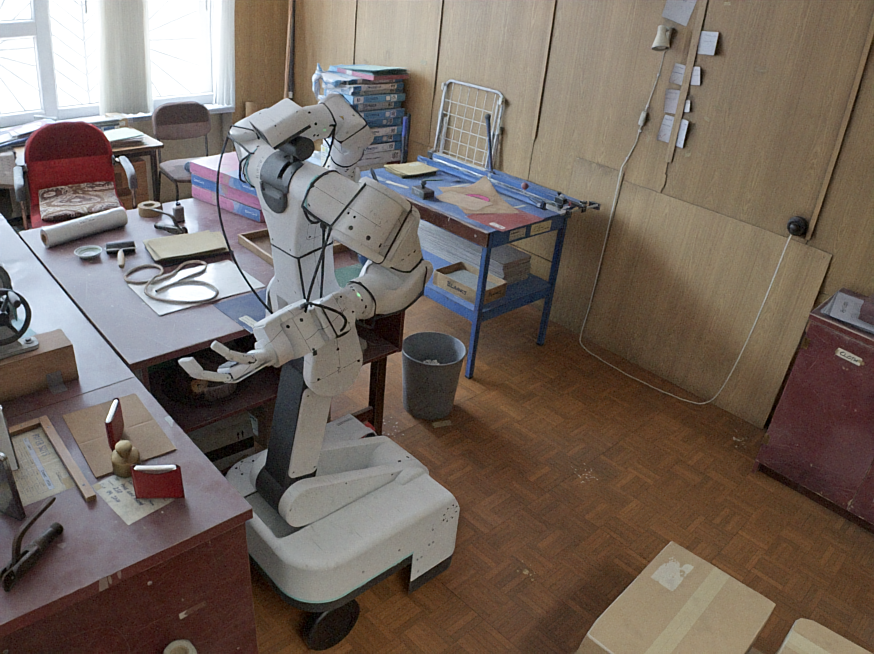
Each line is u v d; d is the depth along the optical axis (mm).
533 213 3161
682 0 2848
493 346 3550
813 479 2581
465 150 4065
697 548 2386
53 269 2174
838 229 2664
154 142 3810
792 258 2832
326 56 4775
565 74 3412
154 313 1981
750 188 2893
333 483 1827
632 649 1551
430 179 3464
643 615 1644
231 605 1403
